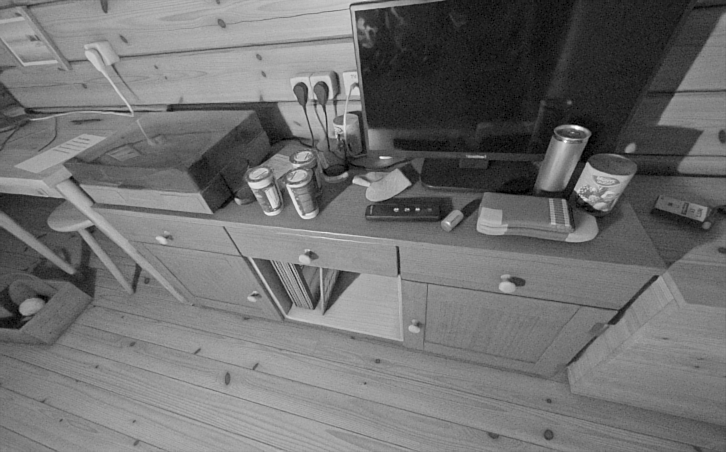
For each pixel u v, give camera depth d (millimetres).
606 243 541
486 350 869
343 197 741
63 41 991
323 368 1043
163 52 931
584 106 570
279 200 713
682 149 742
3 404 1093
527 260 557
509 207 576
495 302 683
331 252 711
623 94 540
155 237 894
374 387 978
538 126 617
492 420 873
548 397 897
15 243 1830
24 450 971
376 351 1064
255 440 929
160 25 865
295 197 649
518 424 858
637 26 472
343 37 784
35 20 954
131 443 947
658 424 819
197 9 806
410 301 776
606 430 823
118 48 955
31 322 1180
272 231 705
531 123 616
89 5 878
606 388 820
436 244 591
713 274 554
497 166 733
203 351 1148
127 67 998
